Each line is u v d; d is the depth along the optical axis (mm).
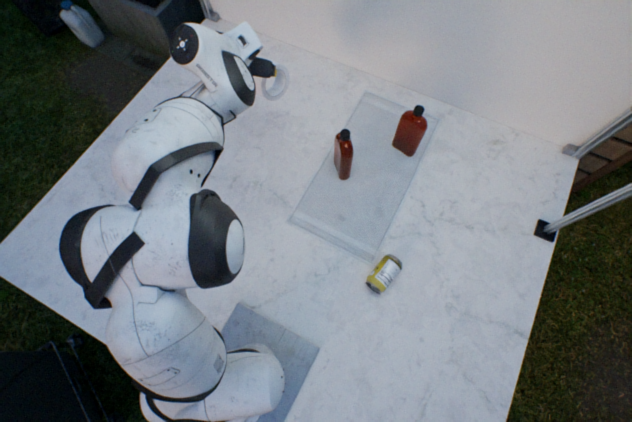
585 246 1781
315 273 991
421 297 957
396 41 1090
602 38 812
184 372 388
